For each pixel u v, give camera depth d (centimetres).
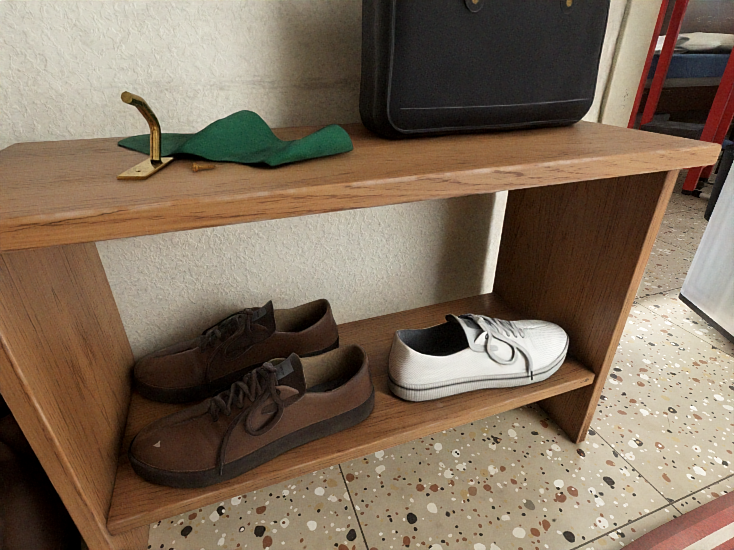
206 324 63.9
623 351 82.8
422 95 42.1
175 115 50.2
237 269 61.7
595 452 61.9
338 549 49.9
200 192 28.2
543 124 50.5
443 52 40.7
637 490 56.5
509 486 57.1
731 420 67.2
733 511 52.9
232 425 42.0
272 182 30.3
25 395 30.3
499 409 52.8
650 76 240.2
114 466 43.9
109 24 44.3
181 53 47.7
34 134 46.3
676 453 61.7
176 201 26.7
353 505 54.8
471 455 61.5
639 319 92.7
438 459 61.0
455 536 51.2
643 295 101.9
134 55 46.3
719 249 82.4
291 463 44.8
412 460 60.8
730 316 79.6
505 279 73.0
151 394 51.2
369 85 44.1
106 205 25.8
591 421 67.1
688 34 276.1
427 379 51.3
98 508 38.2
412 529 52.0
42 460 33.1
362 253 68.0
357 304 72.3
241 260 61.3
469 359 51.5
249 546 50.3
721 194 82.2
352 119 57.8
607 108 70.7
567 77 47.1
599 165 37.7
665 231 138.2
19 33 42.2
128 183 30.2
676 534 50.4
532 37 42.9
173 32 46.6
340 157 37.5
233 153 37.3
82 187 29.3
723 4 284.2
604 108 70.9
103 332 47.7
